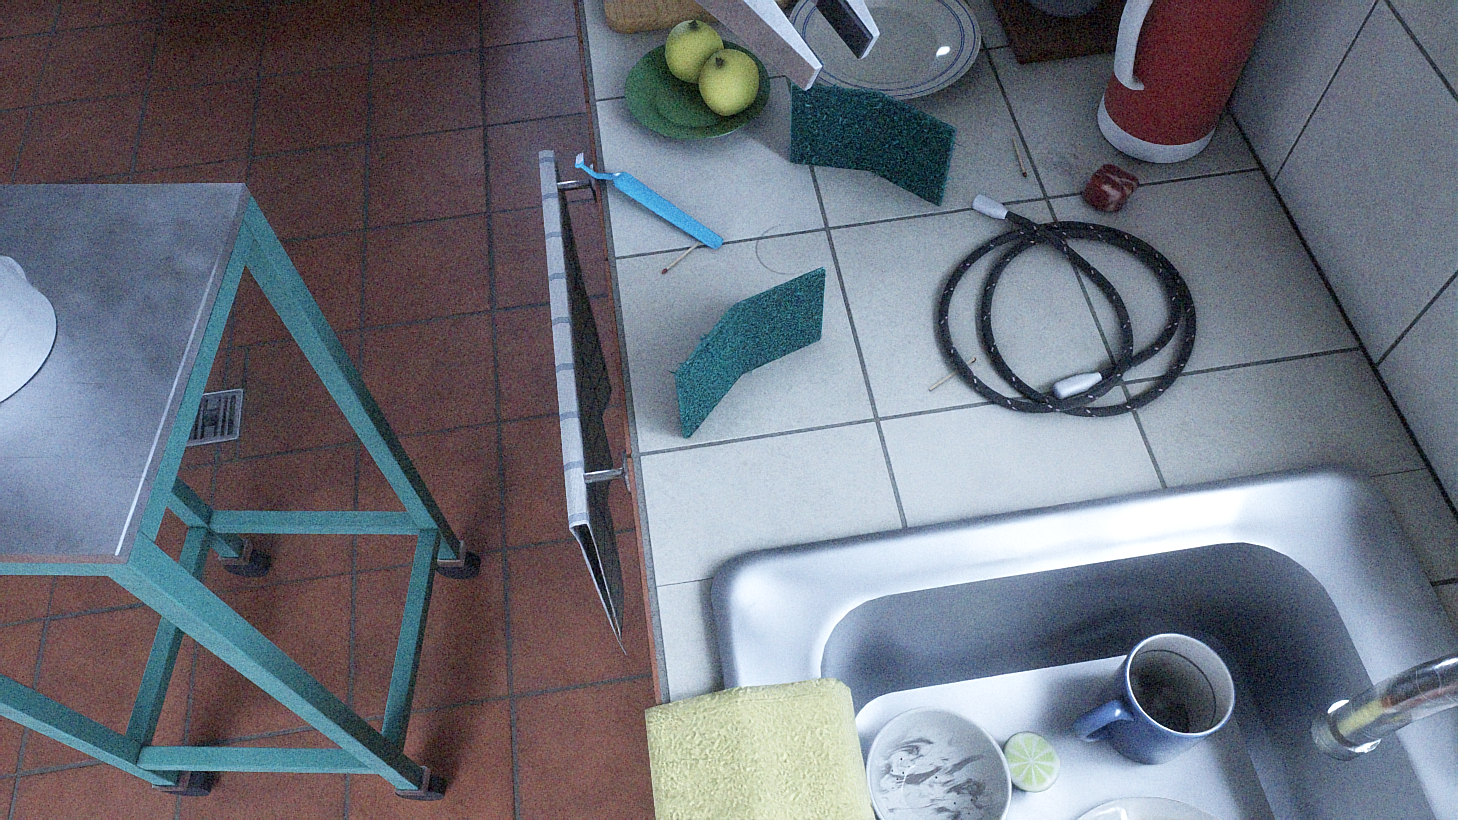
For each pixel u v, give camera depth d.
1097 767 0.858
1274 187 0.970
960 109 1.021
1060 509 0.787
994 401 0.849
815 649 0.750
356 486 1.860
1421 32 0.753
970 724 0.832
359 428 1.335
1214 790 0.845
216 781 1.607
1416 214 0.784
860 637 0.811
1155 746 0.809
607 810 1.566
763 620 0.761
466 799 1.581
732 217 0.961
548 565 1.769
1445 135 0.745
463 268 2.101
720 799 0.691
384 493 1.849
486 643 1.703
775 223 0.956
